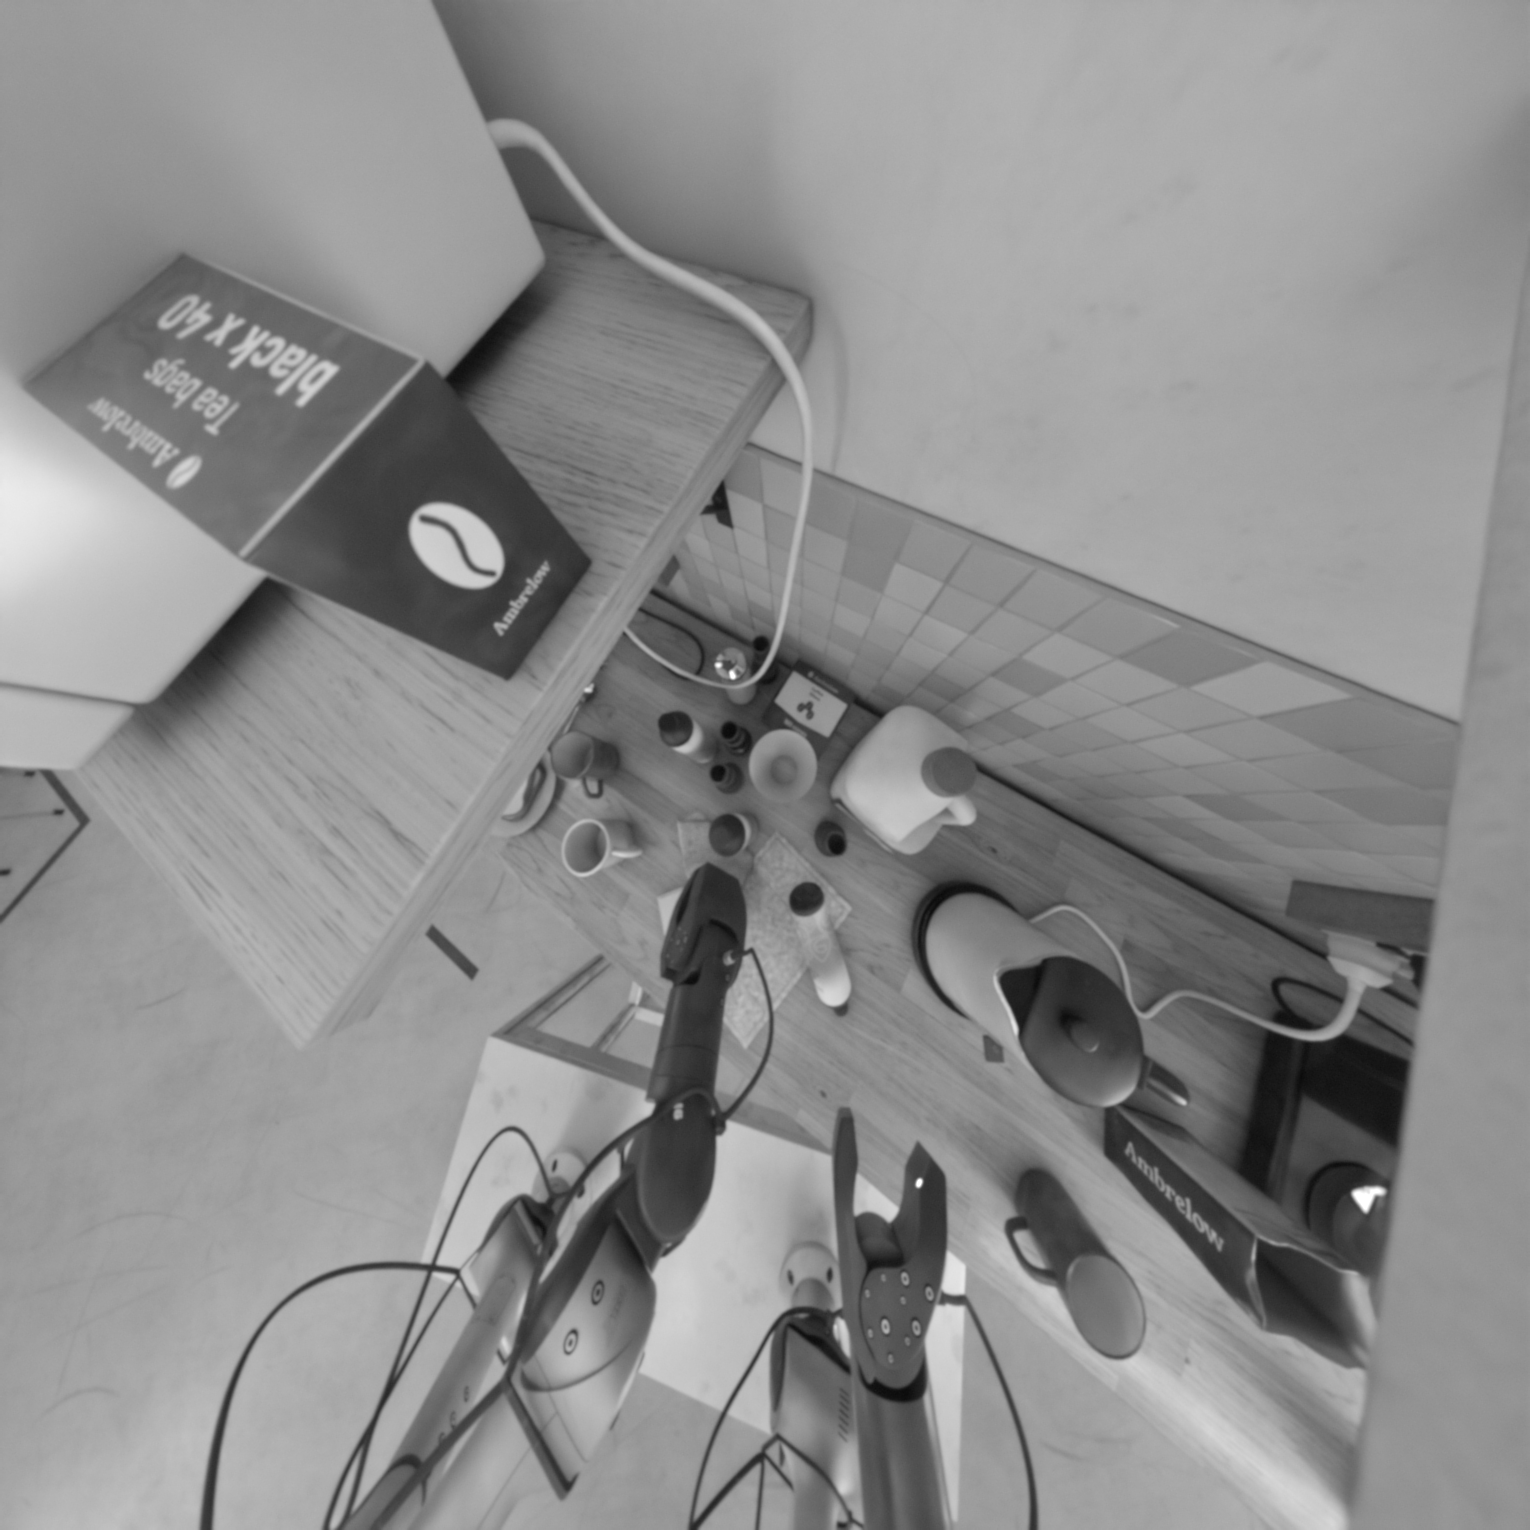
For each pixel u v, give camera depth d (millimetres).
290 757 150
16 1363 1288
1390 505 147
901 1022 525
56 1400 1249
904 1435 248
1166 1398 411
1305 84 96
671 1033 327
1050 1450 1000
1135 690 295
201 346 99
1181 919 523
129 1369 1251
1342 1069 411
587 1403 195
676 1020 334
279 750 152
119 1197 1389
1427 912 315
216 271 108
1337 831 306
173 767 155
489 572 122
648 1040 1344
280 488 81
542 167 210
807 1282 495
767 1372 495
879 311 183
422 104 141
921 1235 294
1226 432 154
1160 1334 424
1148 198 121
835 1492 360
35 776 1940
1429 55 87
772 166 161
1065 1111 482
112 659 135
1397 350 119
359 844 137
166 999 1564
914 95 128
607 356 194
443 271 165
